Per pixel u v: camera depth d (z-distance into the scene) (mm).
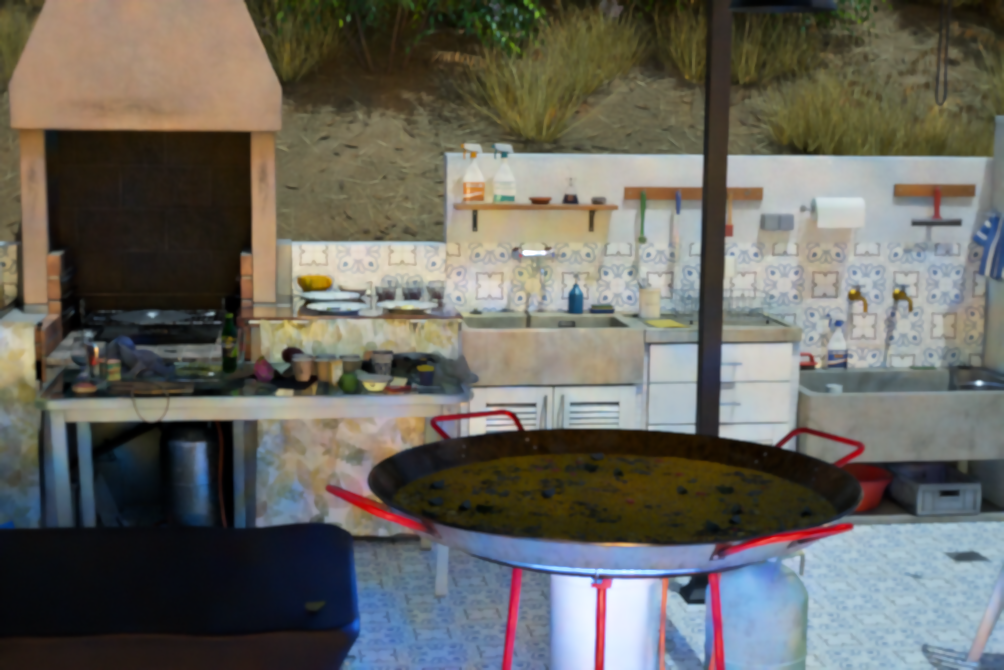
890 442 6936
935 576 6276
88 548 3846
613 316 7241
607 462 4131
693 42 8685
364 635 5496
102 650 3223
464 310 7302
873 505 7179
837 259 7510
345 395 5723
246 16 6736
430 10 9113
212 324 6989
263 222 6842
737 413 6934
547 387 6802
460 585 6083
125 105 6647
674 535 3451
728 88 5650
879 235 7525
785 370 6936
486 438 4197
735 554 3253
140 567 3694
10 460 6367
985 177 7555
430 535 3414
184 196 7218
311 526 4058
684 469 4077
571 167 7278
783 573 4630
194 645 3242
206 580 3600
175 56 6677
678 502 3727
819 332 7549
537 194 7275
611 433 4284
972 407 6964
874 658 5329
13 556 3771
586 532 3467
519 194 7264
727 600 4593
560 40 8229
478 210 7249
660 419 6890
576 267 7344
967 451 6991
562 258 7329
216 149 7208
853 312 7558
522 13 8433
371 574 6212
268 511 6524
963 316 7636
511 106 8212
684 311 7165
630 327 6856
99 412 5663
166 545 3880
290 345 6451
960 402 6953
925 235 7556
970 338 7657
